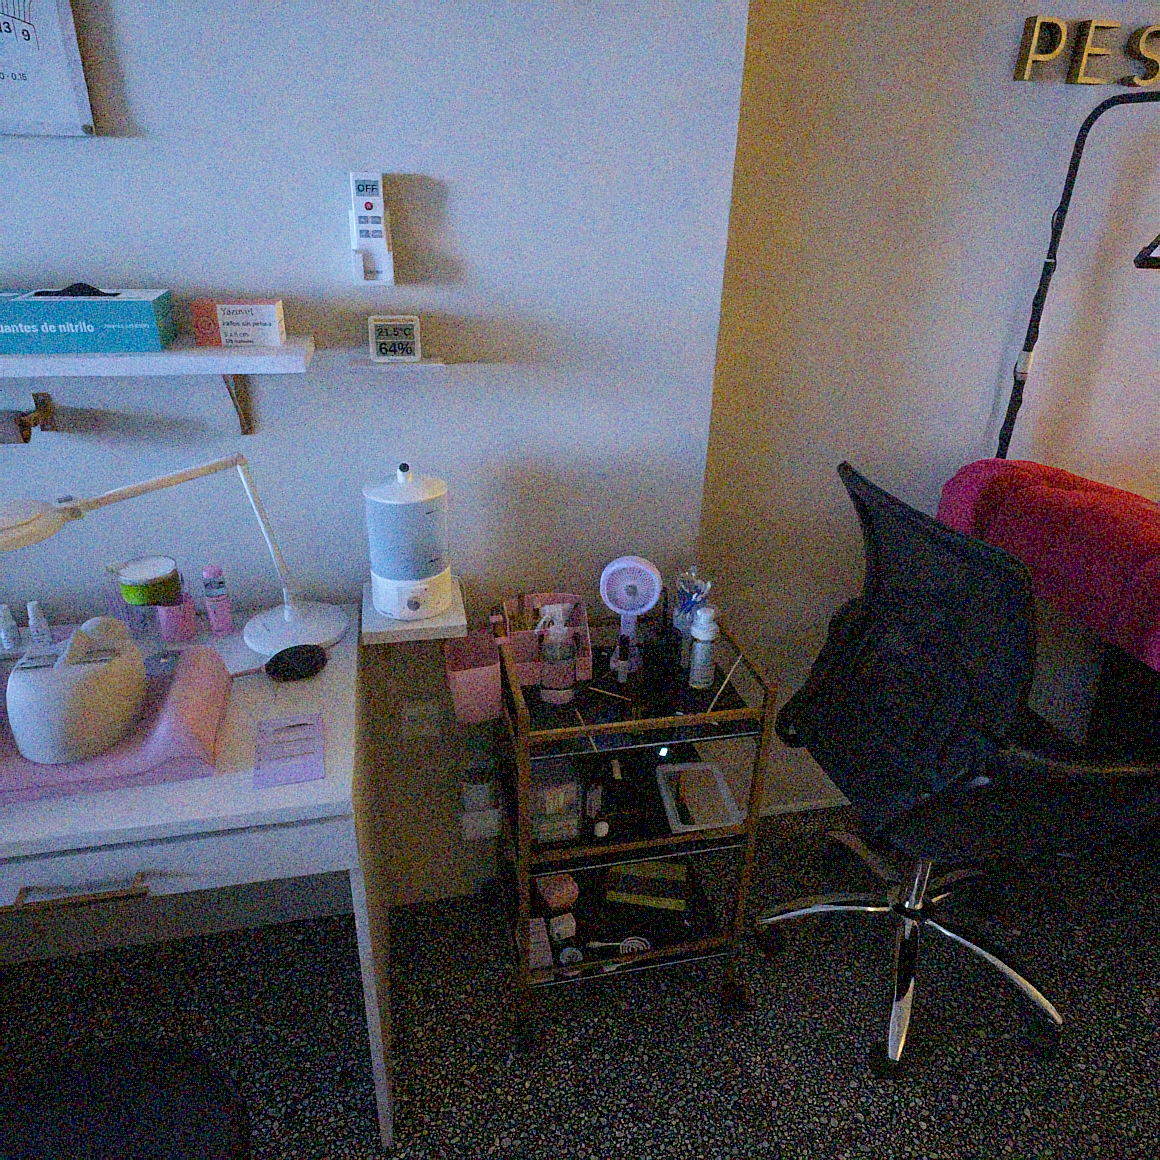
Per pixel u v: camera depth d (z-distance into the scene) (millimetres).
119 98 1154
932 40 1467
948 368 1745
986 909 1868
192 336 1277
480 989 1691
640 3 1242
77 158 1172
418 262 1325
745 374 1652
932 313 1685
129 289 1228
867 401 1736
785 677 2000
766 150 1483
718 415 1677
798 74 1442
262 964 1730
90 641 1122
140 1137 921
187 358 1145
